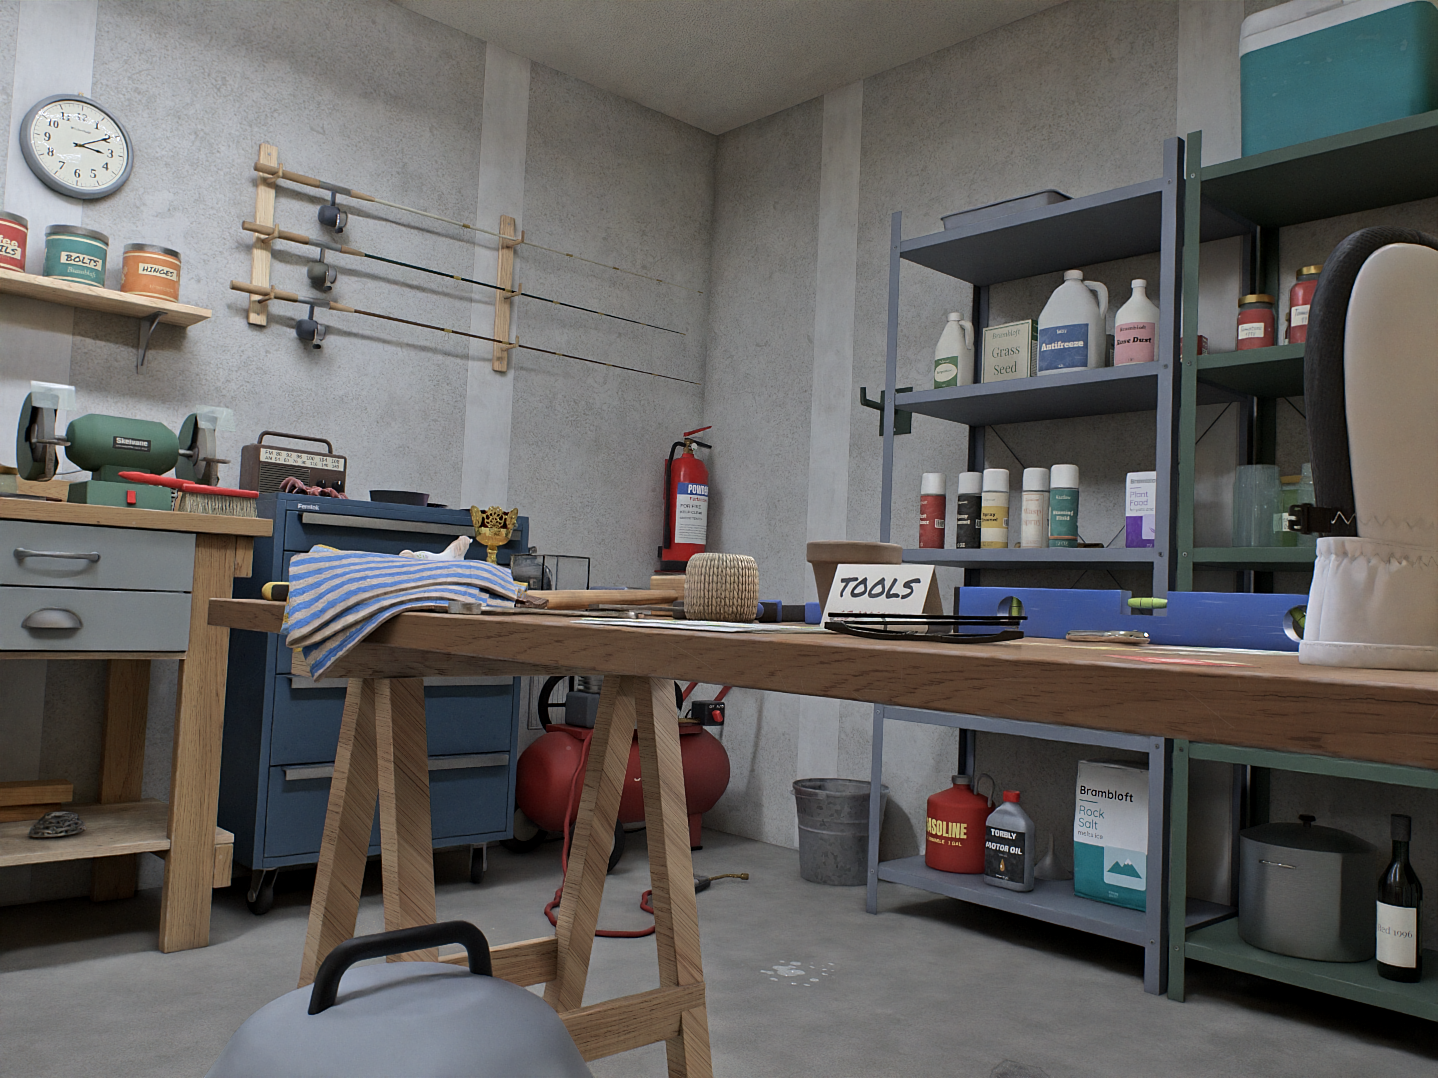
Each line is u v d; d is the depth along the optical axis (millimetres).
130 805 2788
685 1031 1504
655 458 4049
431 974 940
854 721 3596
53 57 2804
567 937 1691
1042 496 2841
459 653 1066
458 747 2995
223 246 3069
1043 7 3269
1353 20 2355
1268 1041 2188
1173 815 2432
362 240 3331
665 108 4048
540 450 3729
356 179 3321
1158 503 2505
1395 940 2192
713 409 4168
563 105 3806
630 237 3987
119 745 2816
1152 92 3024
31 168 2762
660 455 4064
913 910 3036
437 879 3143
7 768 2721
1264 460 2745
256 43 3134
